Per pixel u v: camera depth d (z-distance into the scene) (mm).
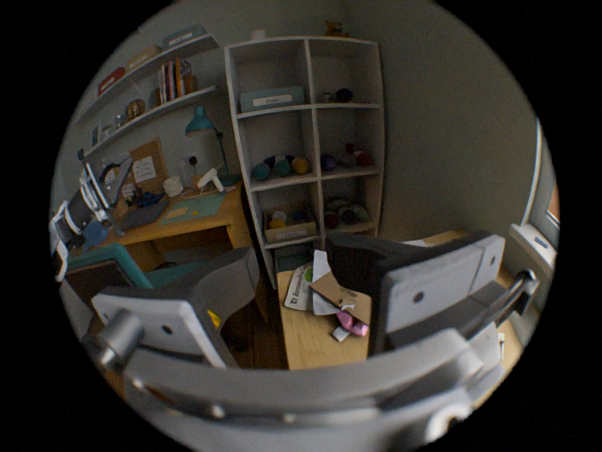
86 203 141
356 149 1182
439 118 500
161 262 1276
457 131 440
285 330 304
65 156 600
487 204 388
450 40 260
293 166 944
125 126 657
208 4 499
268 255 1205
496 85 206
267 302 1193
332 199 1349
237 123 730
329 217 1107
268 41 556
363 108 944
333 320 313
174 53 575
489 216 385
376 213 1090
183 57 683
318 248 1265
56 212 598
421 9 253
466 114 375
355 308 297
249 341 960
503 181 310
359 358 244
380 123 828
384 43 583
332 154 1189
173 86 672
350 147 1073
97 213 166
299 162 908
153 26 442
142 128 865
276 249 1434
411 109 630
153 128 892
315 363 246
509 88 164
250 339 971
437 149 562
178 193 994
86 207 142
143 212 794
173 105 742
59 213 100
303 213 1323
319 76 927
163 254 1357
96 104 502
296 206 1289
